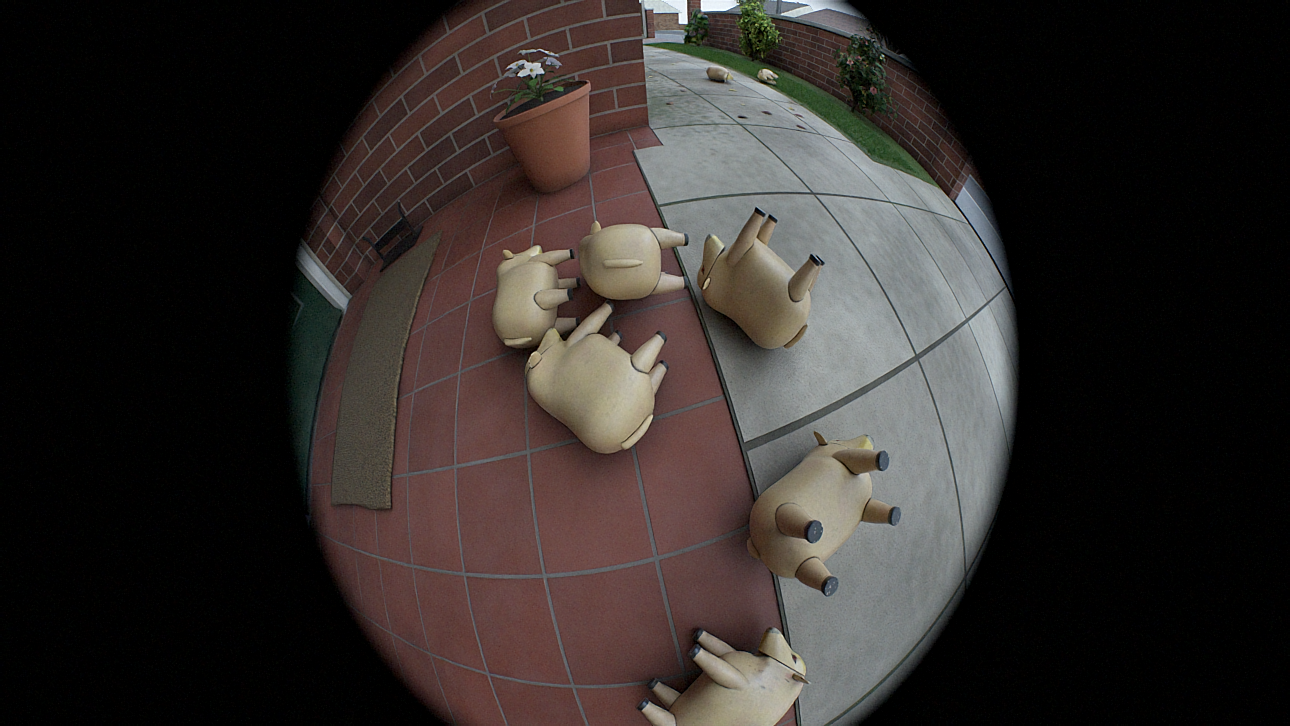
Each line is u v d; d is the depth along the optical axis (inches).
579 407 10.02
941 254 17.70
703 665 6.35
